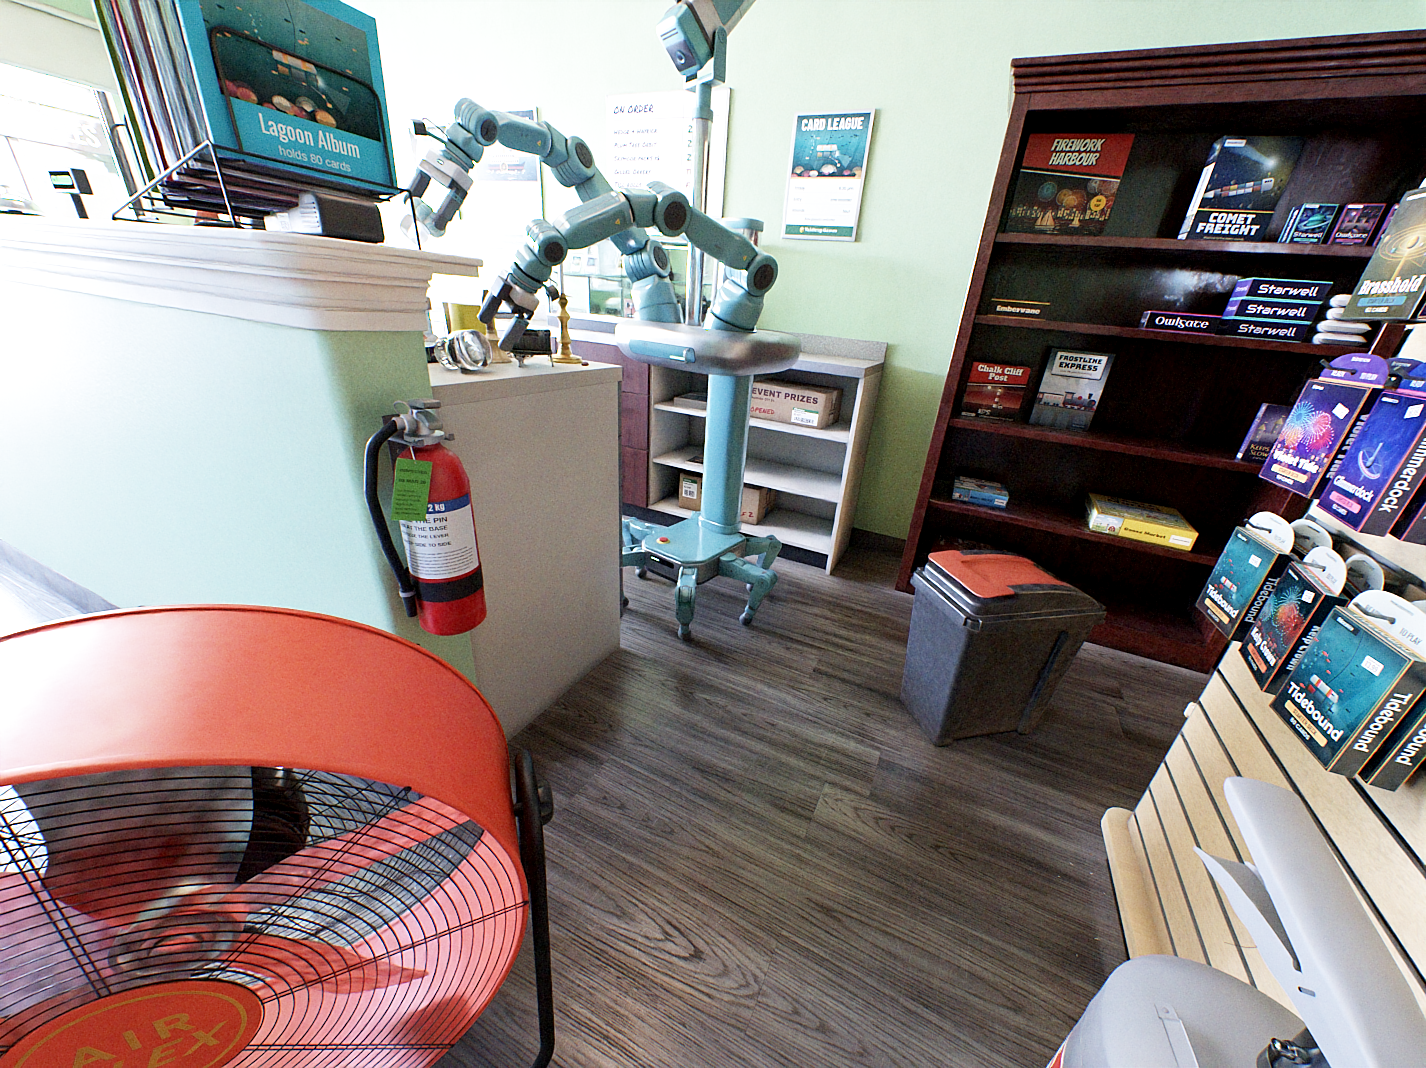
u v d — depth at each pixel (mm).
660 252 1582
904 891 1070
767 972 920
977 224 1982
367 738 491
